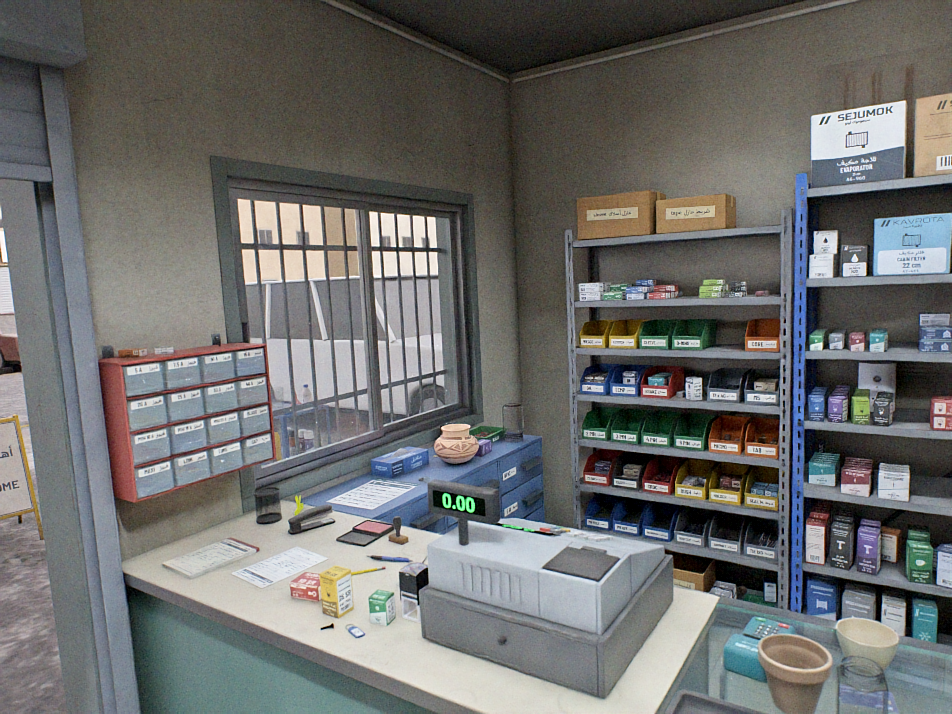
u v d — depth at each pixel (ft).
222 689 5.341
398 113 9.117
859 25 8.645
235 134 6.928
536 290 11.817
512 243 11.833
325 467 8.170
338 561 5.812
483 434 10.261
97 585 5.829
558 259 11.498
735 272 9.895
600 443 10.405
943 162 7.309
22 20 4.668
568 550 4.189
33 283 5.550
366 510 7.283
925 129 7.359
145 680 6.050
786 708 3.538
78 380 5.407
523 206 11.750
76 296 5.376
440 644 4.406
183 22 6.401
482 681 3.978
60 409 5.565
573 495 10.786
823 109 8.993
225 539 6.363
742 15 9.373
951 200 8.339
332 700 4.573
